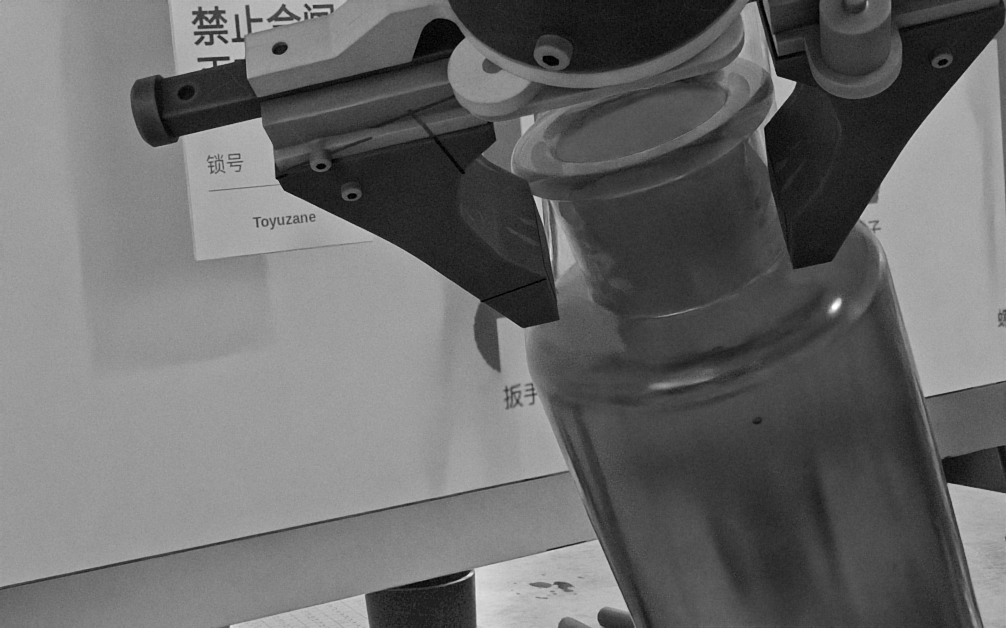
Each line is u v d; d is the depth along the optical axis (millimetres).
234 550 846
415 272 672
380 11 287
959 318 829
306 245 599
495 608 1267
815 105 337
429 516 903
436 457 680
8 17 586
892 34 292
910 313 812
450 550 911
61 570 603
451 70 282
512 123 692
